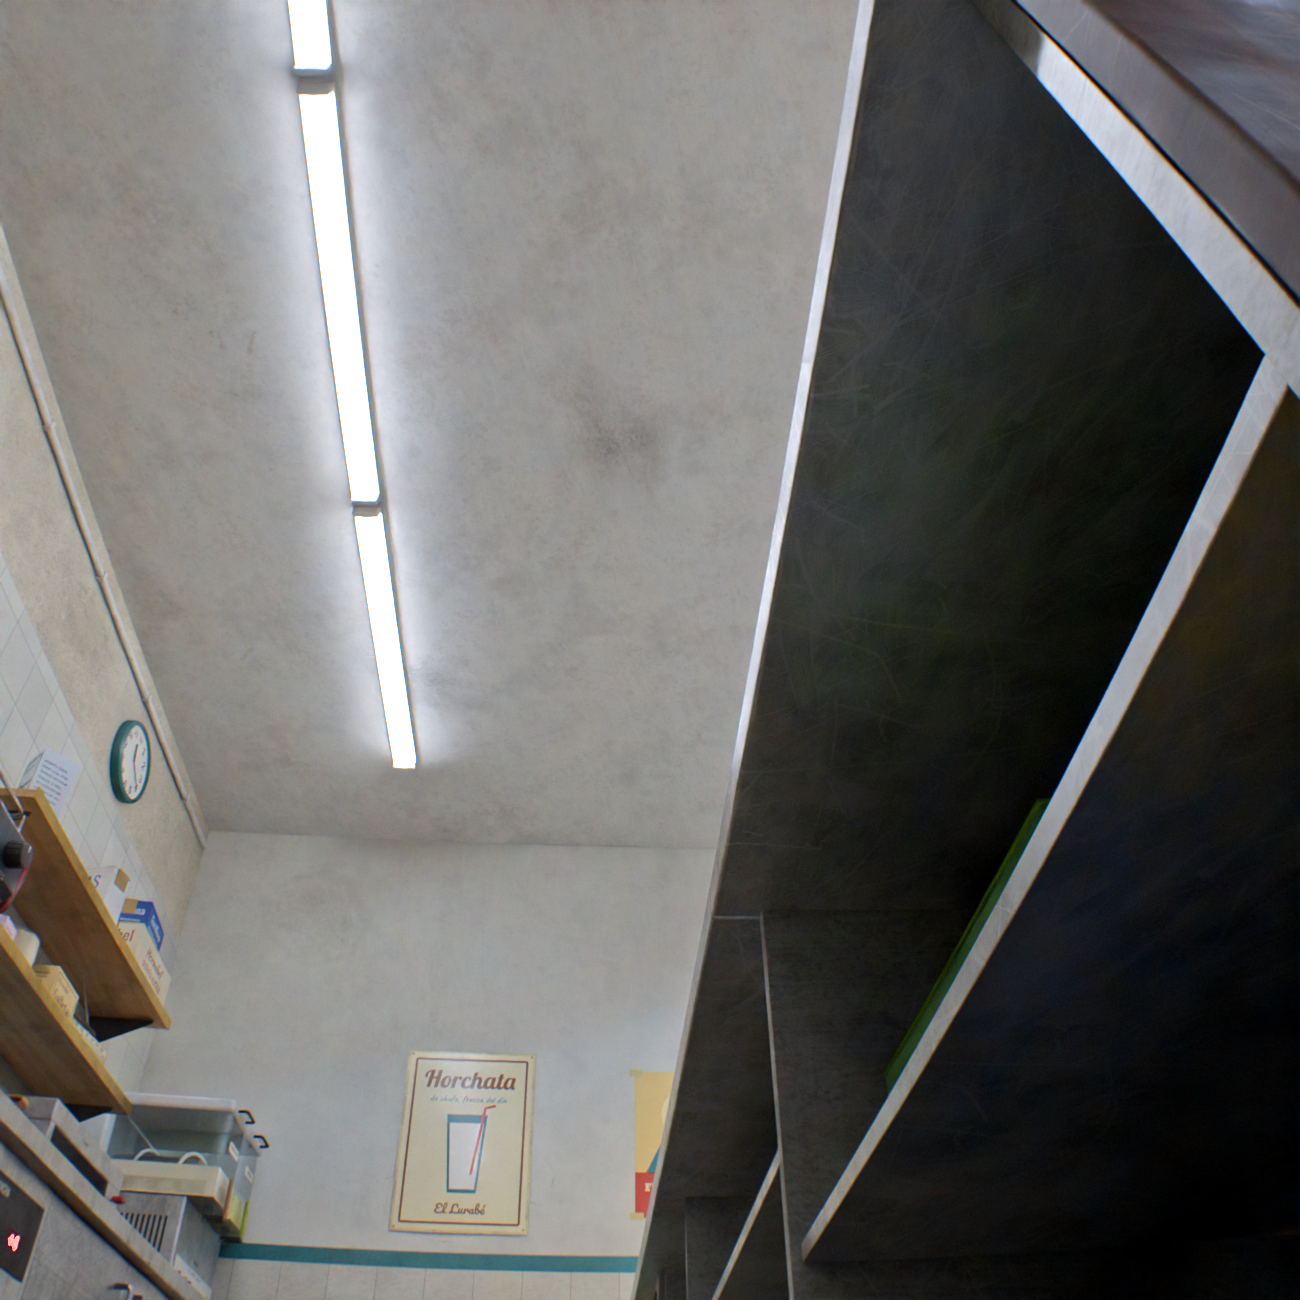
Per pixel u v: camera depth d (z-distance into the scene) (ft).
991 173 1.951
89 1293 6.275
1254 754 1.331
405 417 9.832
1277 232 0.760
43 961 9.513
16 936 8.267
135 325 9.085
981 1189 2.478
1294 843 1.477
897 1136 2.200
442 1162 11.412
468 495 10.459
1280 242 0.756
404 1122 11.692
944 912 3.706
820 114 7.981
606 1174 11.464
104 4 7.257
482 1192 11.216
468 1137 11.630
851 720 3.013
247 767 13.284
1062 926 1.610
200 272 8.769
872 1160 2.298
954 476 2.440
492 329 9.234
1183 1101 2.145
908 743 3.087
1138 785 1.368
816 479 2.444
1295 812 1.424
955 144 1.914
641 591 11.350
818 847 3.434
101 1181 7.905
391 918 13.511
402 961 13.108
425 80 7.756
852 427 2.348
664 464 10.246
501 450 10.106
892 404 2.307
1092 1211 2.660
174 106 7.800
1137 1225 2.781
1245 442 1.022
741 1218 5.727
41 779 8.624
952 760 3.145
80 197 8.260
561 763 13.272
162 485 10.286
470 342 9.316
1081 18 1.092
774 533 2.680
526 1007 12.802
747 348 9.401
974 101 1.858
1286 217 0.748
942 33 1.776
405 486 10.370
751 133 8.086
